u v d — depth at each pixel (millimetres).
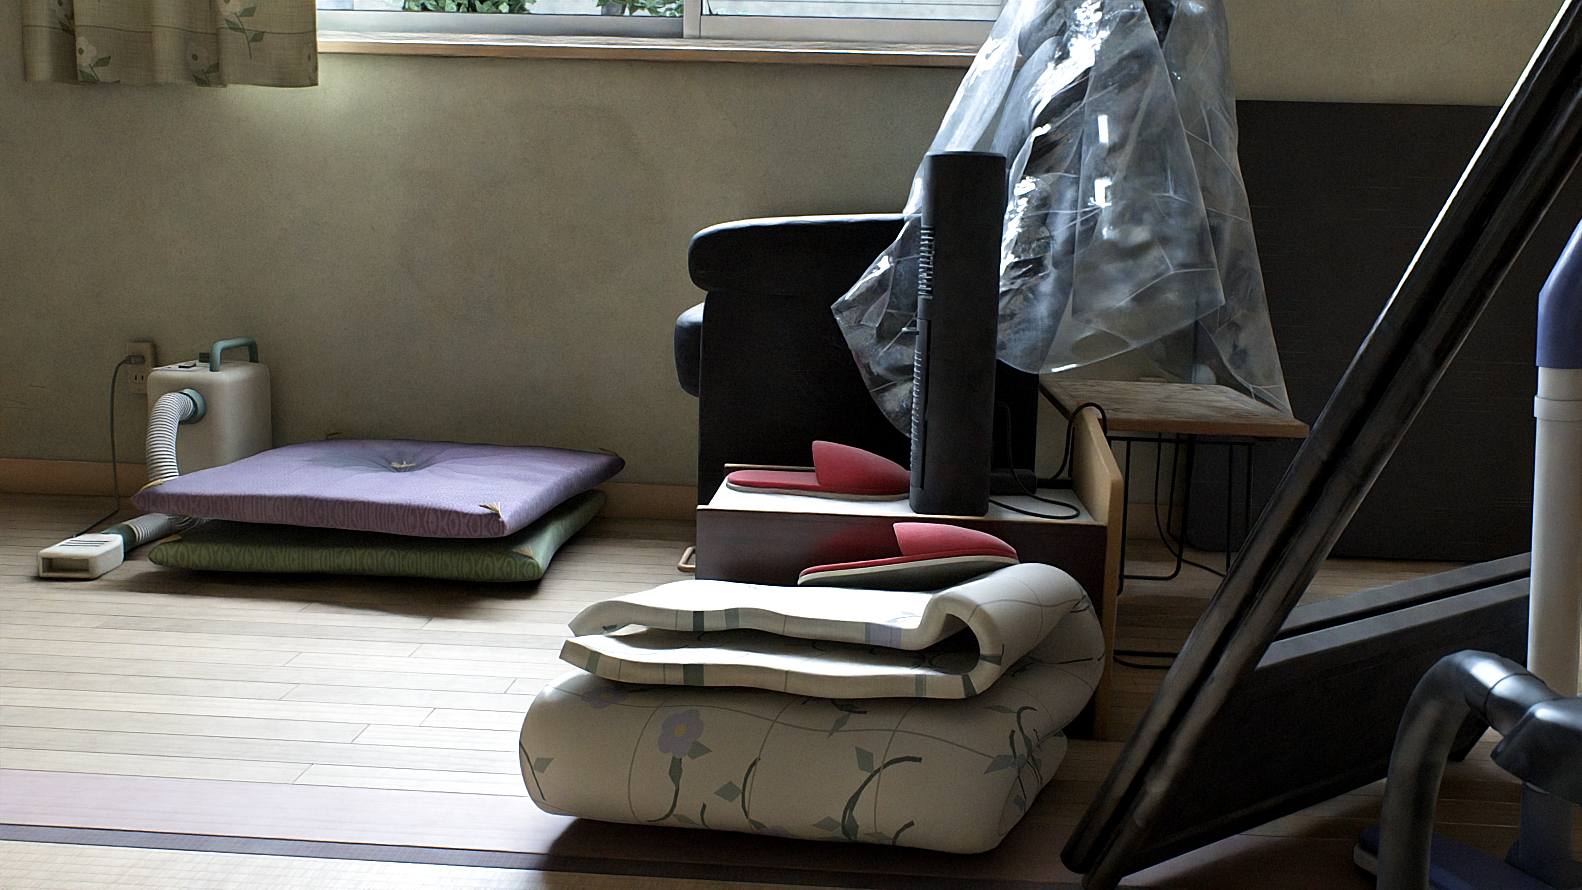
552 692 1220
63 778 1327
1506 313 2348
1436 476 2375
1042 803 1336
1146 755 1087
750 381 1827
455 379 2533
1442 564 2371
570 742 1196
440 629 1836
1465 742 1442
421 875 1157
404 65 2448
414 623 1859
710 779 1183
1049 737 1298
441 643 1776
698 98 2426
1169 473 2480
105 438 2593
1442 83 2346
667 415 2520
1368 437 907
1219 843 1259
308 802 1290
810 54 2378
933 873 1185
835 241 1784
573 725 1201
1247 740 1115
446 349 2525
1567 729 554
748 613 1291
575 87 2436
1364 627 1120
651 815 1203
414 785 1335
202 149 2494
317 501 1981
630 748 1193
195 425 2323
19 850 1180
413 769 1374
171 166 2503
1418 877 765
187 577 2055
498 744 1445
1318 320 2367
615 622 1323
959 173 1474
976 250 1488
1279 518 967
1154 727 1073
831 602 1342
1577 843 1282
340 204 2495
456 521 1928
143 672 1634
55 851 1180
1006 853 1227
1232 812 1208
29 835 1208
